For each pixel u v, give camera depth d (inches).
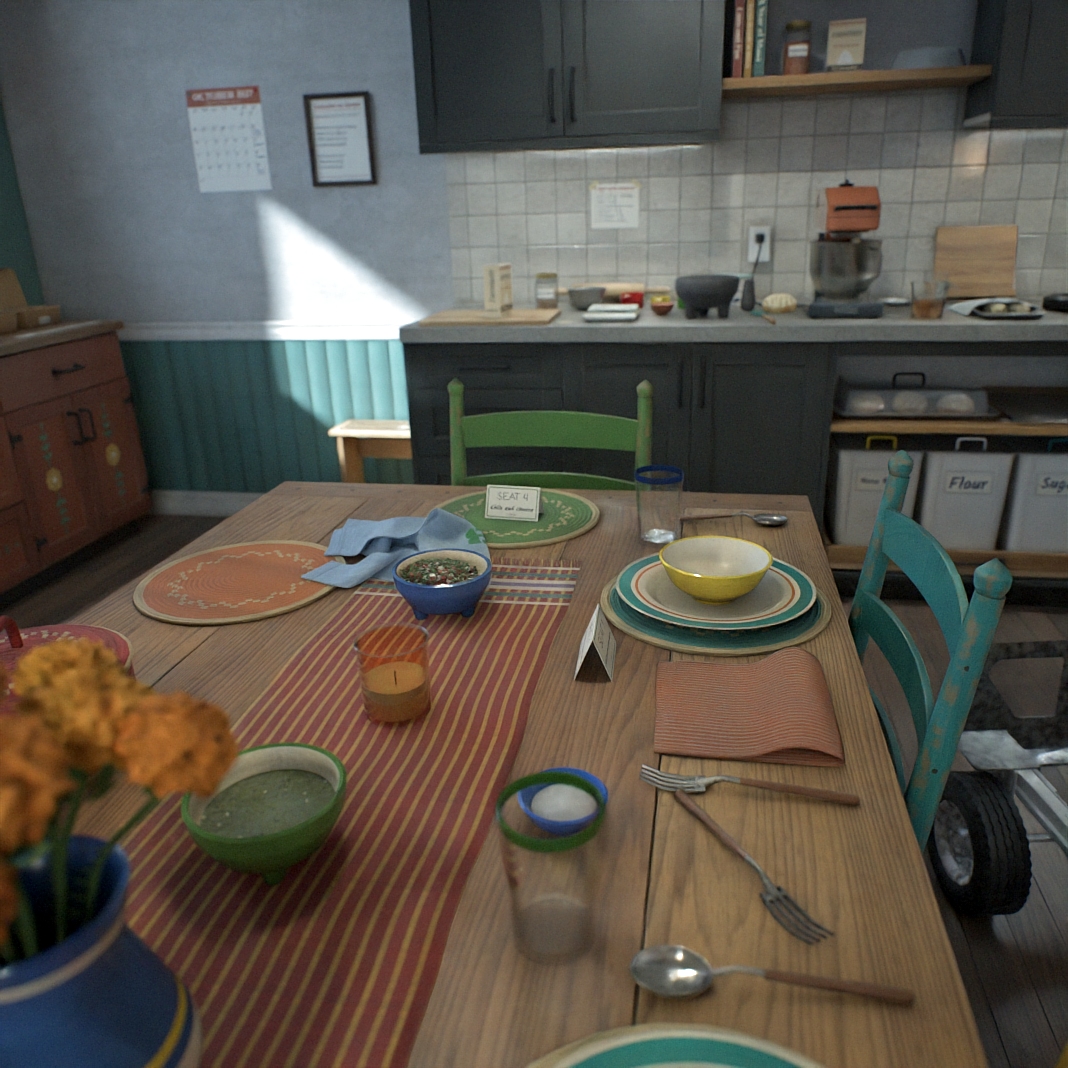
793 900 25.47
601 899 25.95
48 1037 15.87
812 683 35.34
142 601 46.69
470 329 106.66
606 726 34.57
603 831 28.77
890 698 90.28
